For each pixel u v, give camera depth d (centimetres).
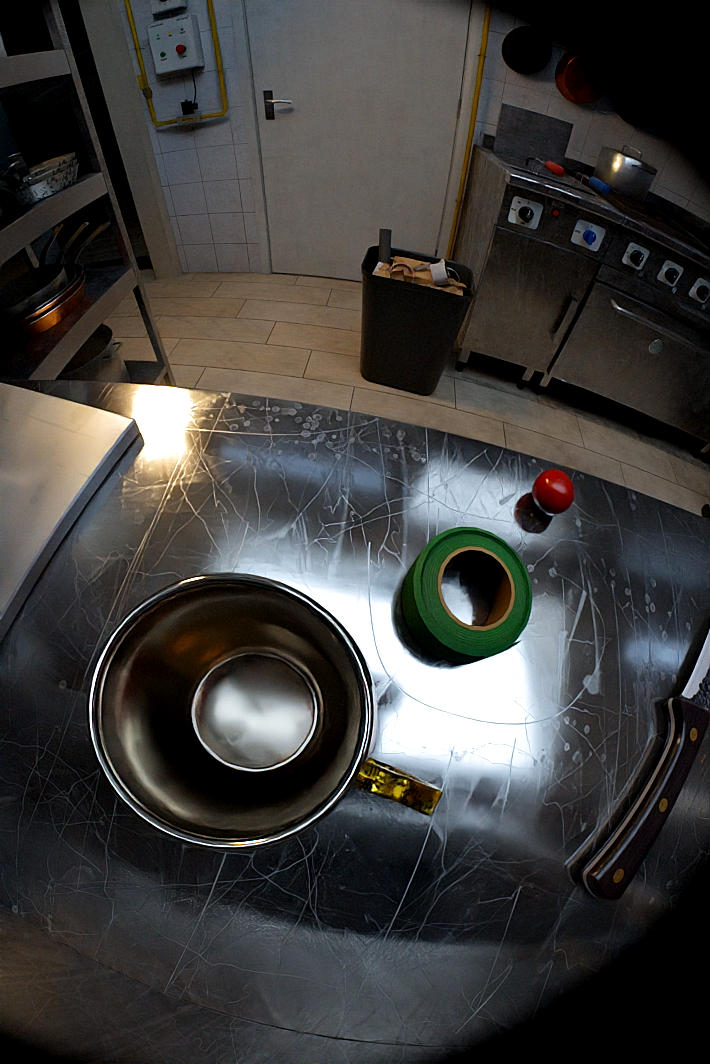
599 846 10.9
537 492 19.7
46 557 22.1
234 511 22.9
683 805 10.2
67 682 19.0
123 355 171.8
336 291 182.2
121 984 9.8
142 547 22.4
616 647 16.0
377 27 64.1
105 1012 7.7
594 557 18.8
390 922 11.5
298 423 25.6
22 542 21.9
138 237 190.7
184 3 63.3
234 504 23.1
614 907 8.7
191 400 27.6
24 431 26.6
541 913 9.9
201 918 12.5
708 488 105.6
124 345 176.0
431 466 23.1
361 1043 7.6
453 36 58.1
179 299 192.0
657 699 13.9
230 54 85.9
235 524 22.5
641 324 80.8
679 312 67.3
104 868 14.0
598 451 121.7
